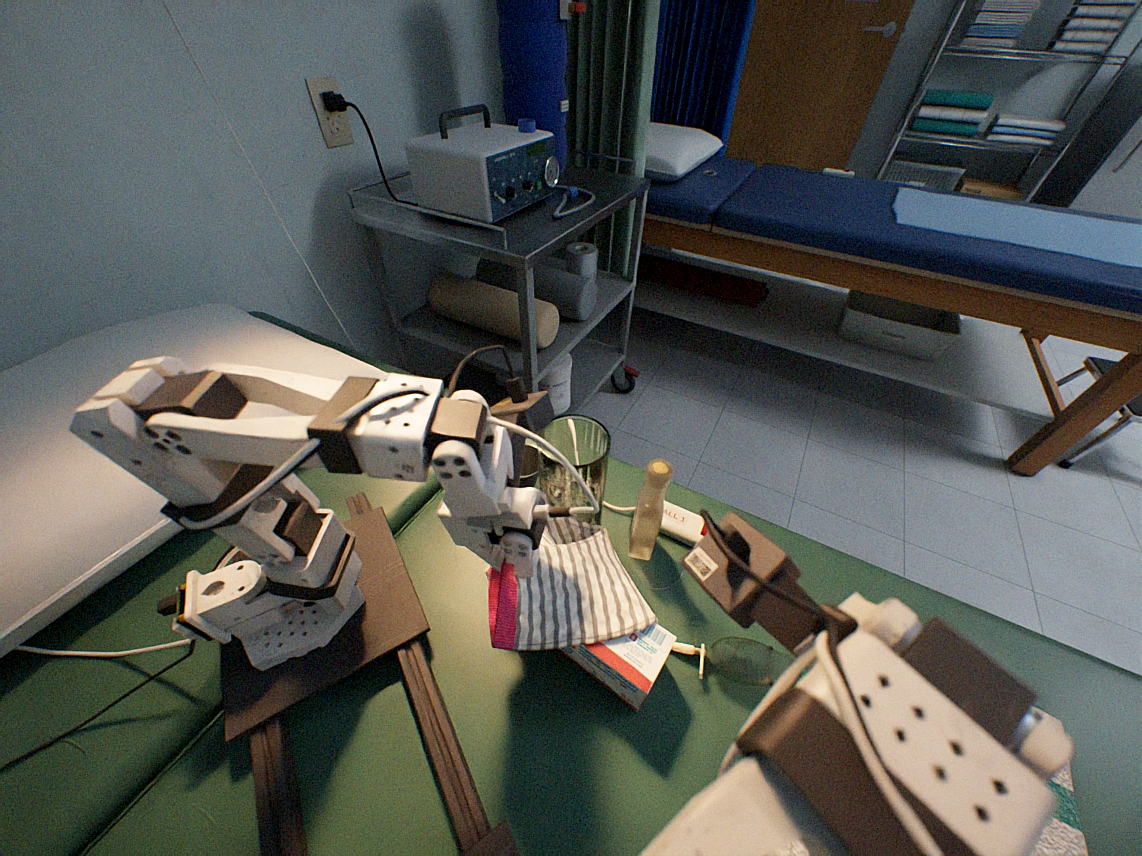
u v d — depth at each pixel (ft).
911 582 1.512
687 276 5.923
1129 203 7.026
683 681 1.251
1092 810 1.069
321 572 1.038
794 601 0.498
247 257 2.780
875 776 0.353
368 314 3.756
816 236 4.094
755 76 9.316
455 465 0.710
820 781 0.361
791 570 0.674
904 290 4.129
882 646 0.427
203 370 0.740
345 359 1.912
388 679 1.228
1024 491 4.436
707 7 5.575
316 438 0.651
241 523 0.837
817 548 1.590
